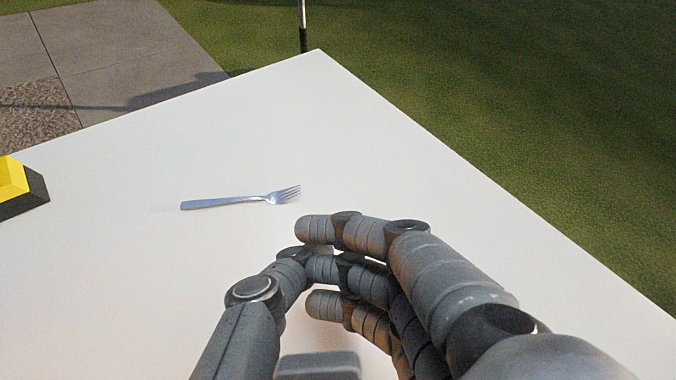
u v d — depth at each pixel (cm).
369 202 42.9
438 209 43.5
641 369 32.8
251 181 43.0
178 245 35.9
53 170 40.5
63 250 34.0
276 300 14.5
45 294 31.0
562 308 36.2
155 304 31.6
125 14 216.7
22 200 35.0
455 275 8.2
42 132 140.1
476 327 6.2
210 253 35.7
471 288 7.4
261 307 13.0
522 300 36.3
